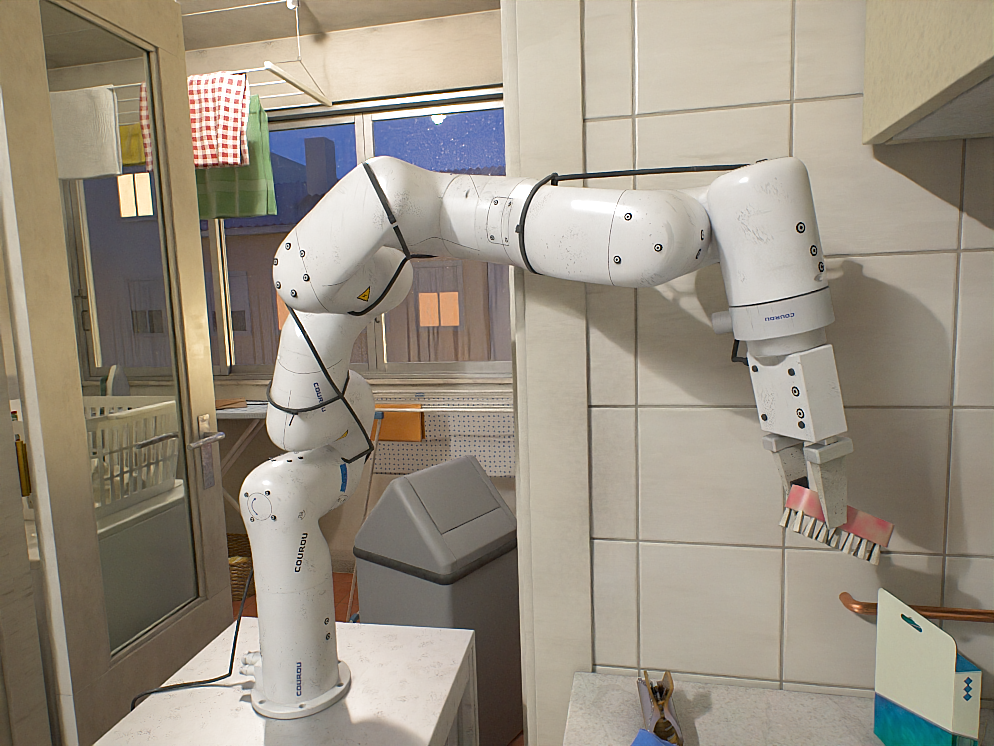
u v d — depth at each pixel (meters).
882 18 0.532
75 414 1.162
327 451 0.840
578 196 0.488
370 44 2.774
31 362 1.082
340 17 2.669
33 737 1.125
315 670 0.786
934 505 0.619
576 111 0.640
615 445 0.678
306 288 0.618
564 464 0.686
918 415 0.613
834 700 0.638
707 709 0.631
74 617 1.156
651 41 0.623
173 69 1.418
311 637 0.780
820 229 0.612
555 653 0.714
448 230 0.608
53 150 1.129
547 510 0.696
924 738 0.520
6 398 1.082
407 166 0.583
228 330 3.184
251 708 0.789
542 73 0.643
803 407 0.485
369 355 3.041
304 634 0.775
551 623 0.711
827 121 0.599
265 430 3.111
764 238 0.465
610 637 0.705
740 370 0.642
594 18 0.632
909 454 0.619
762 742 0.582
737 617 0.673
